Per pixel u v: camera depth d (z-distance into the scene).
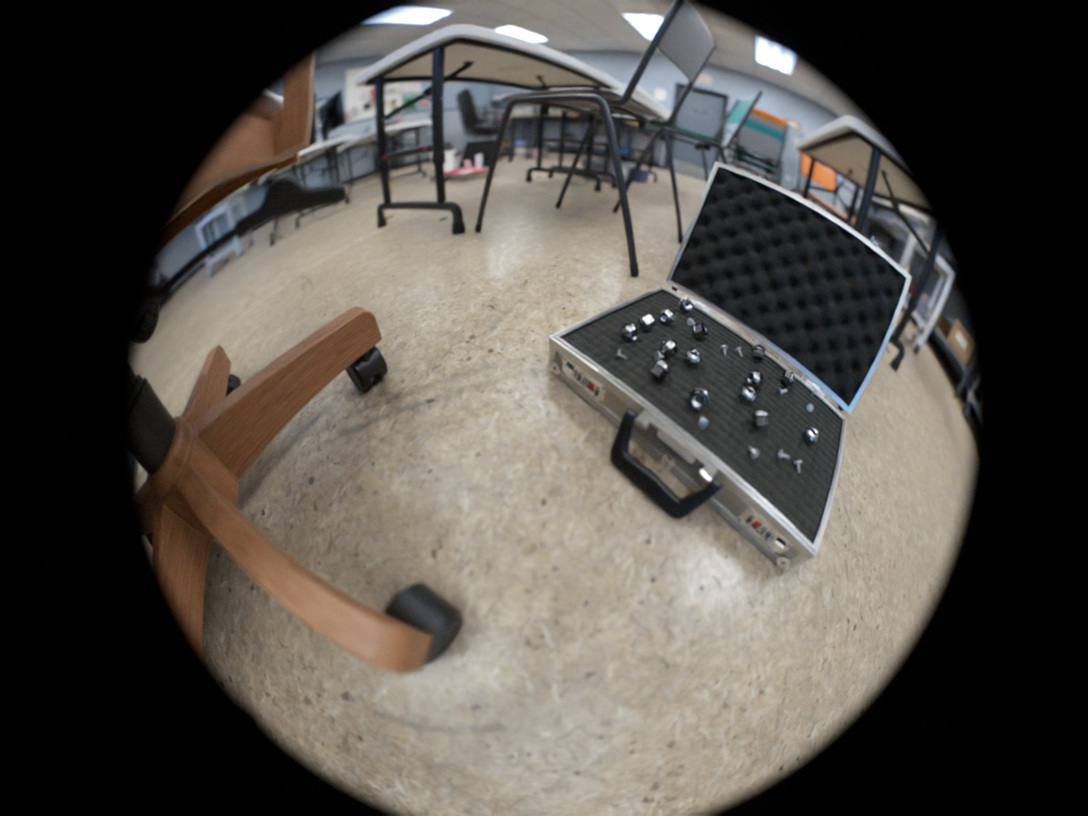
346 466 0.333
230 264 1.245
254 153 0.073
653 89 3.330
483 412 0.401
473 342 0.493
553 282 0.640
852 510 0.306
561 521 0.313
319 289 0.655
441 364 0.457
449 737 0.154
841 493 0.327
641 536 0.304
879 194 0.604
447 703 0.180
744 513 0.285
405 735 0.146
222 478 0.189
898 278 0.226
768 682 0.178
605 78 0.841
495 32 0.359
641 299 0.505
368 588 0.244
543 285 0.628
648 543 0.299
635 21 1.495
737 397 0.367
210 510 0.128
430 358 0.465
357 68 1.891
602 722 0.176
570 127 4.728
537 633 0.237
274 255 1.028
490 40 0.383
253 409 0.227
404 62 0.416
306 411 0.383
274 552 0.137
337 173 1.455
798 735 0.110
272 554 0.135
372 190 2.067
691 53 0.310
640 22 1.496
